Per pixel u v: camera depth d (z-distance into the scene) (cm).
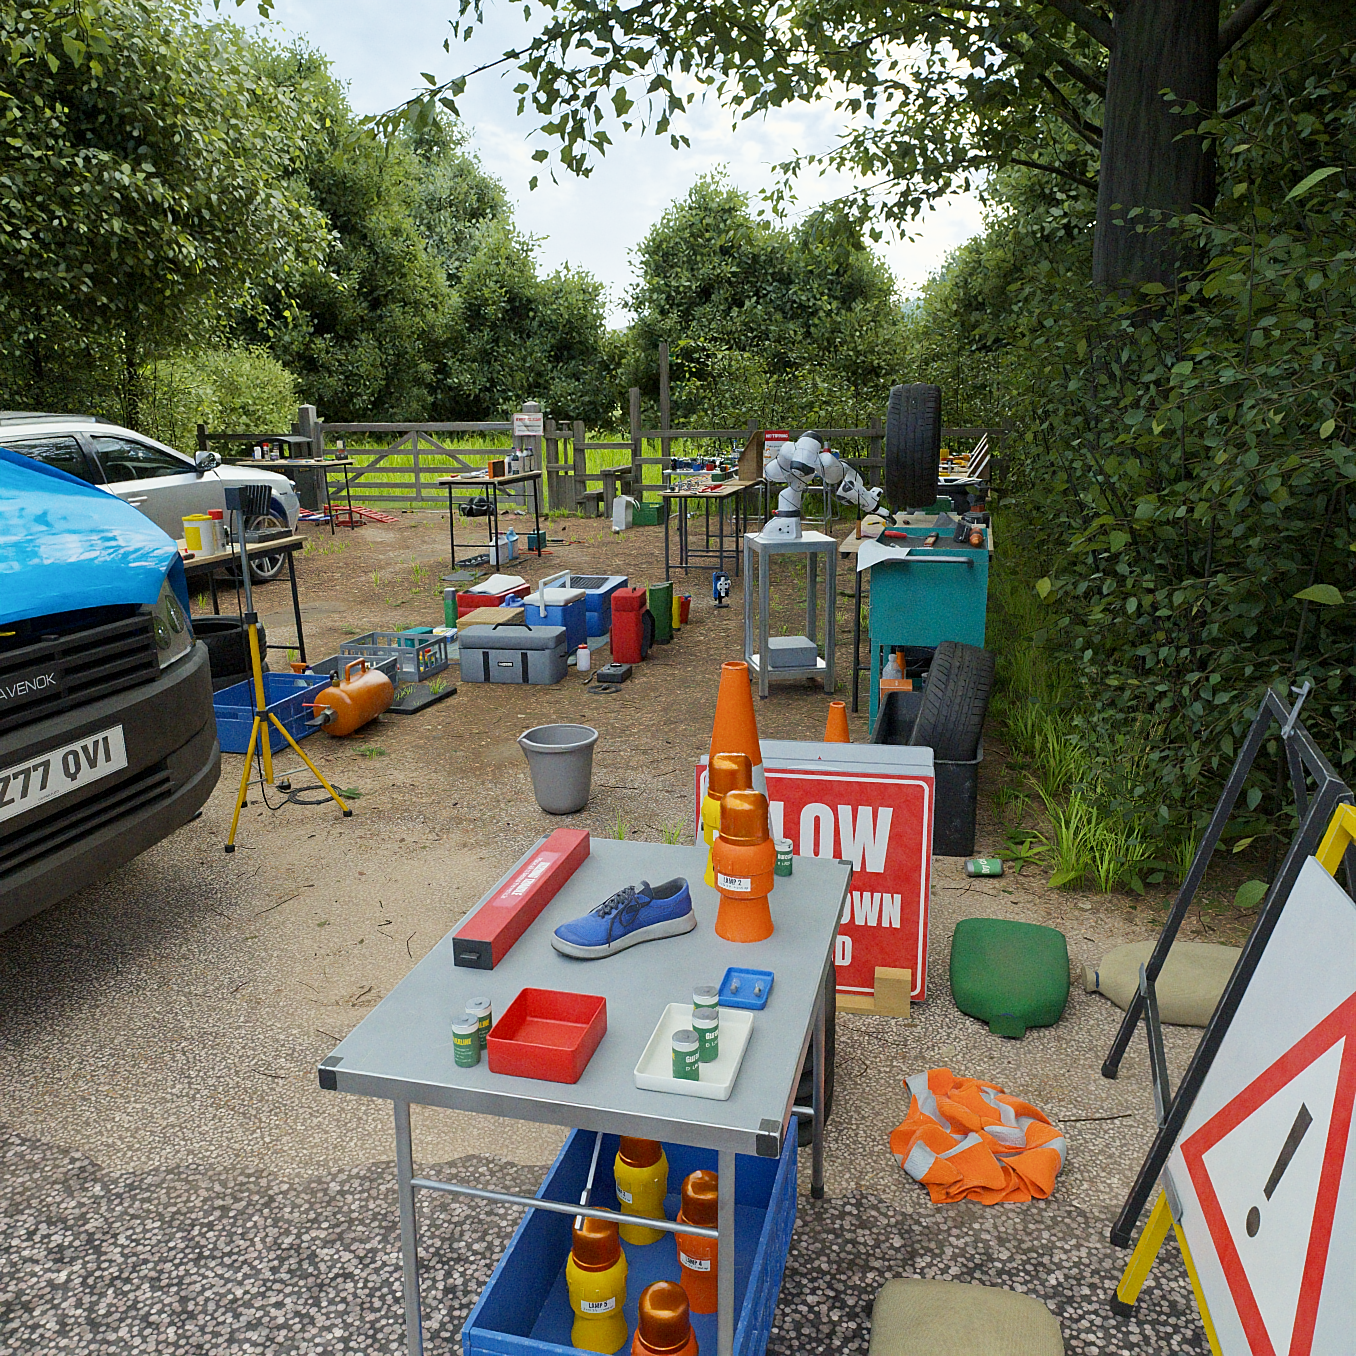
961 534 484.4
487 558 1077.8
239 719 491.6
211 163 1257.5
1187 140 599.3
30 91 1112.4
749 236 1266.1
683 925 176.0
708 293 2941.6
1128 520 380.3
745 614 595.4
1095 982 287.8
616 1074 140.4
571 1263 180.5
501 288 3098.4
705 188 2825.0
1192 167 601.4
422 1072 141.4
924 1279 189.0
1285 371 305.3
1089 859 350.8
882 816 276.9
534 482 1068.2
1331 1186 136.4
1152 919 330.0
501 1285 172.7
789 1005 155.6
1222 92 1438.4
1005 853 375.6
